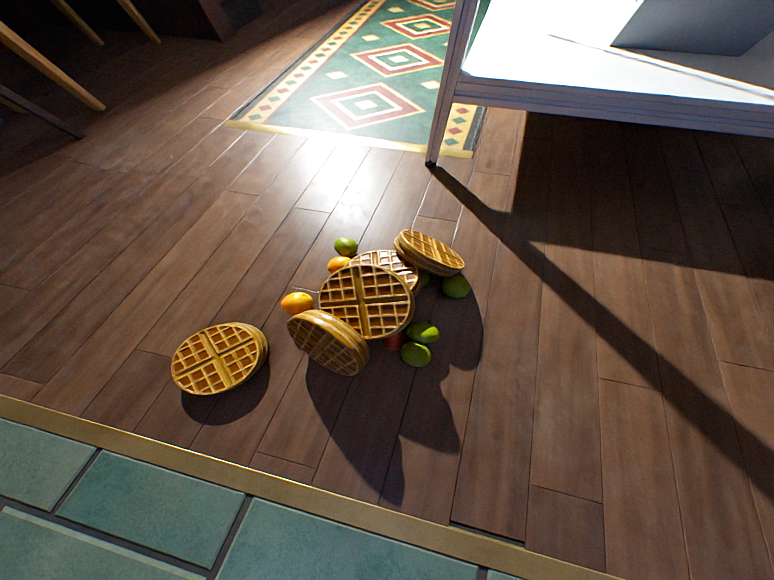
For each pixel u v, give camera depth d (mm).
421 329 365
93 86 816
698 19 379
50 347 411
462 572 285
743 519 304
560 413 359
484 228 521
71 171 618
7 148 664
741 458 333
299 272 475
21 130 702
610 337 411
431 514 309
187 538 300
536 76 385
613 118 404
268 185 588
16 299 453
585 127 686
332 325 272
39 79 841
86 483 326
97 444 345
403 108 729
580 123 695
